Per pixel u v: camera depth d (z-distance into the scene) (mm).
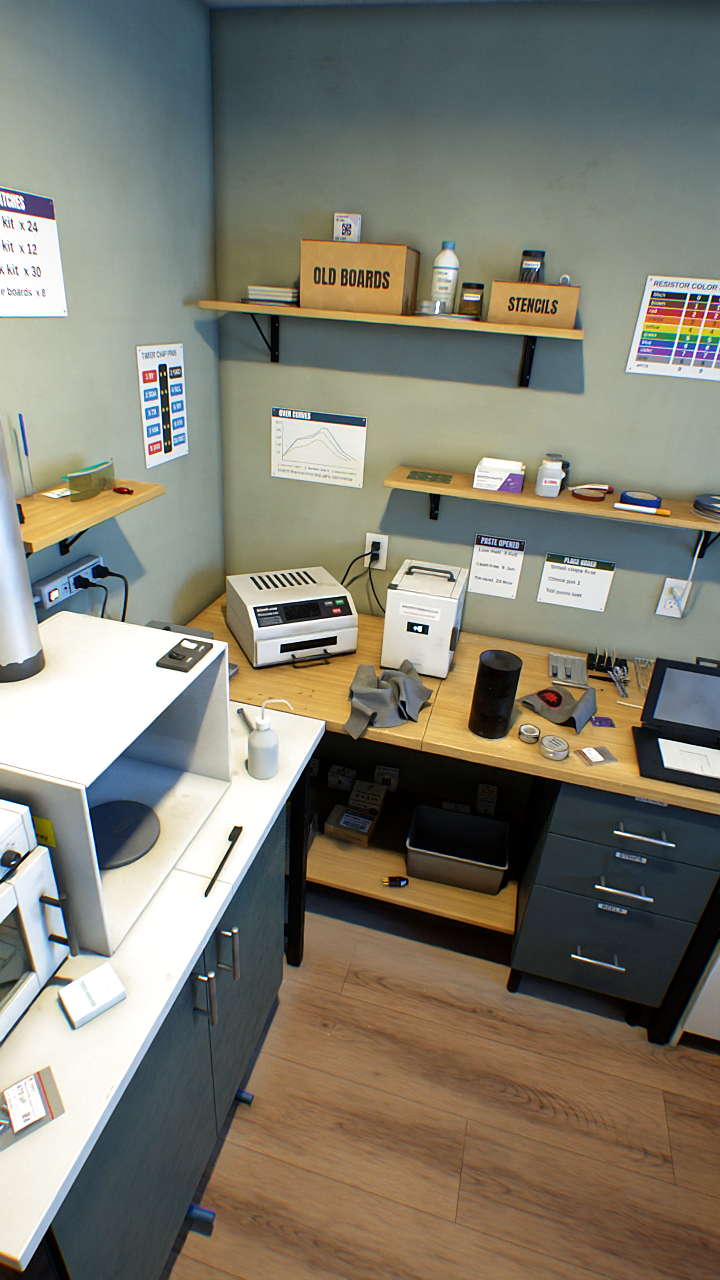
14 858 830
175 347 1699
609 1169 1571
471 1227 1453
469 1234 1441
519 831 2247
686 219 1510
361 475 1981
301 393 1924
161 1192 1148
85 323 1360
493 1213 1479
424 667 1811
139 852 1170
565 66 1447
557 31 1425
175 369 1718
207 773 1379
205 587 2133
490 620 2082
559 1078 1754
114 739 940
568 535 1900
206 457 1979
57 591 1373
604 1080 1757
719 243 1514
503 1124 1645
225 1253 1384
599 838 1585
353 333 1813
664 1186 1546
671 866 1565
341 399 1901
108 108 1307
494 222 1612
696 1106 1712
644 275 1579
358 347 1825
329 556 2132
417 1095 1693
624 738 1628
